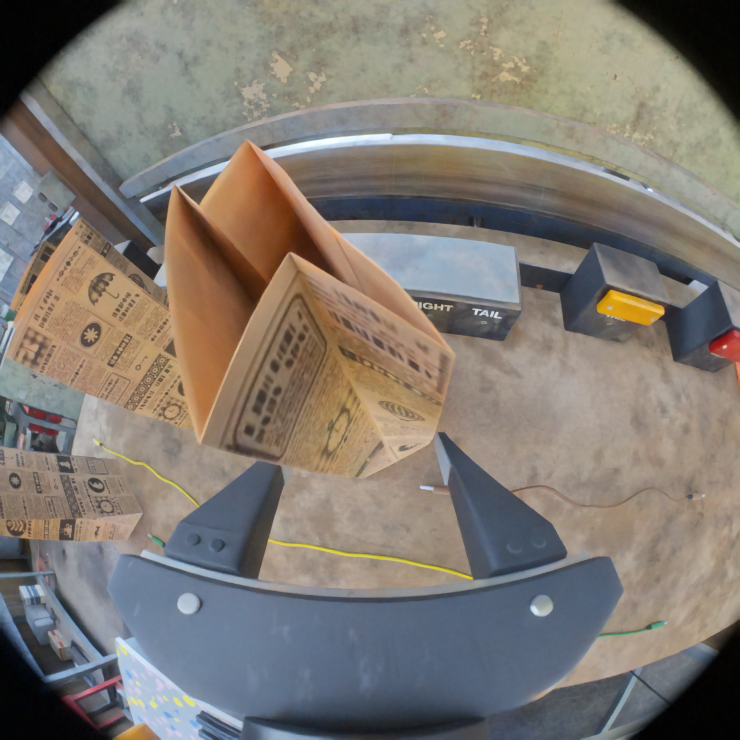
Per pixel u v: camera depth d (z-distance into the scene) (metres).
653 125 0.130
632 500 0.220
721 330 0.158
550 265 0.339
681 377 0.247
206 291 0.089
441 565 0.245
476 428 0.288
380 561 0.257
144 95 0.194
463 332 0.315
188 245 0.085
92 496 0.248
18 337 0.103
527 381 0.294
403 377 0.077
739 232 0.137
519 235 0.364
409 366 0.064
